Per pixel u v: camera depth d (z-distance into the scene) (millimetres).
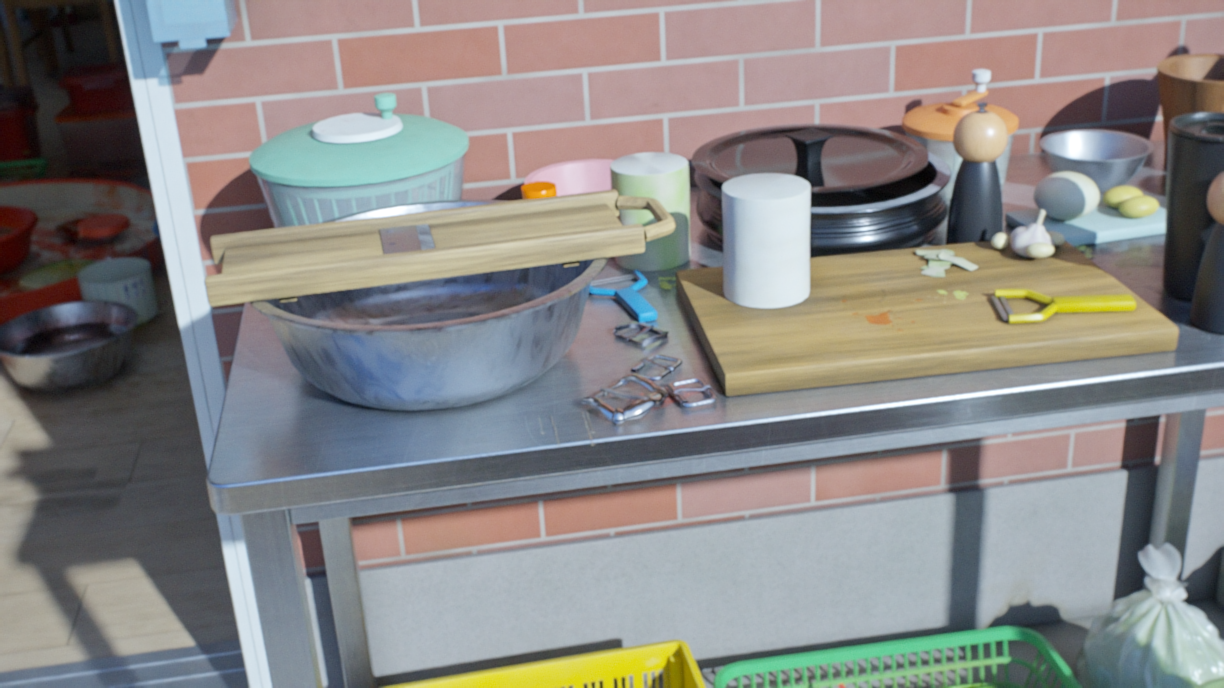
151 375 3198
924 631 2128
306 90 1658
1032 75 1802
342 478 1126
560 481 1193
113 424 2974
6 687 2143
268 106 1658
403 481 1136
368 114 1549
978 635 2001
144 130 1646
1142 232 1513
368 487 1133
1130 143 1695
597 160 1699
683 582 2019
